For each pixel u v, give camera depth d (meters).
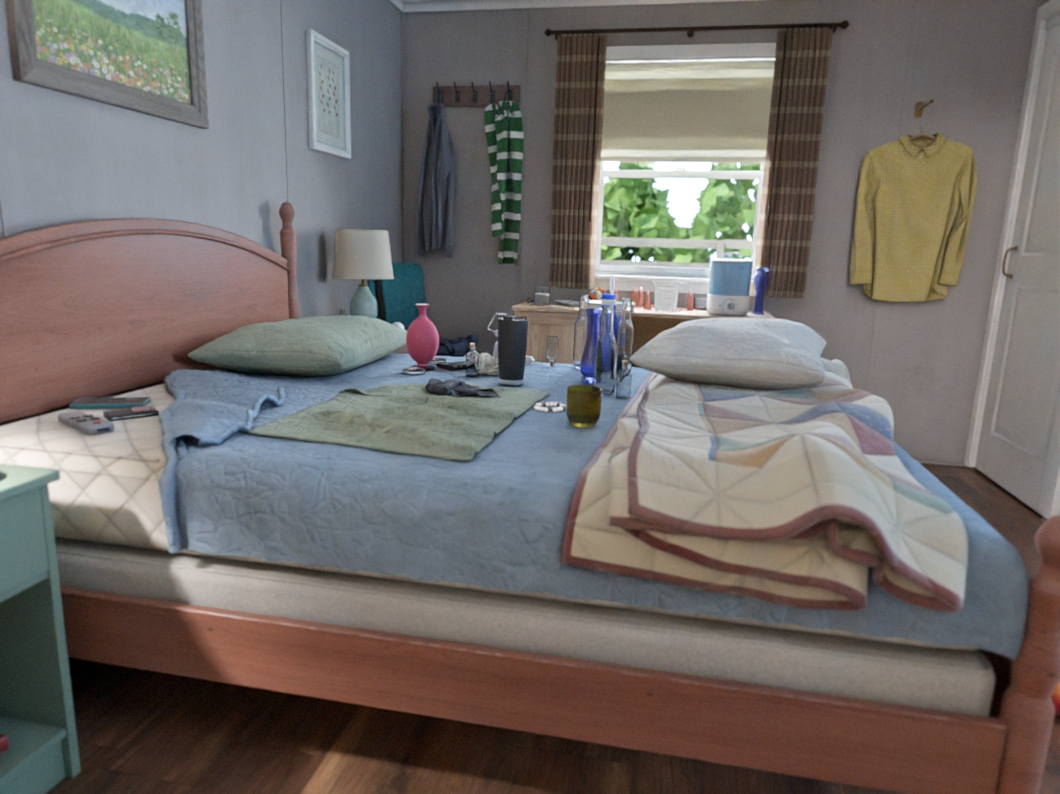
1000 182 3.288
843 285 3.508
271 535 1.275
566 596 1.184
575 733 1.211
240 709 1.560
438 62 3.689
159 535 1.341
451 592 1.271
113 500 1.346
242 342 2.048
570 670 1.189
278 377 2.074
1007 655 1.060
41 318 1.617
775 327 1.918
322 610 1.298
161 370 2.014
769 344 1.752
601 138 3.511
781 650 1.143
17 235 1.552
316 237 2.961
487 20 3.601
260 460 1.305
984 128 3.259
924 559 1.016
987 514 2.896
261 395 1.656
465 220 3.821
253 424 1.547
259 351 2.022
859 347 3.548
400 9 3.629
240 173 2.417
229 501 1.284
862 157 3.382
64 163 1.723
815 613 1.104
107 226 1.786
